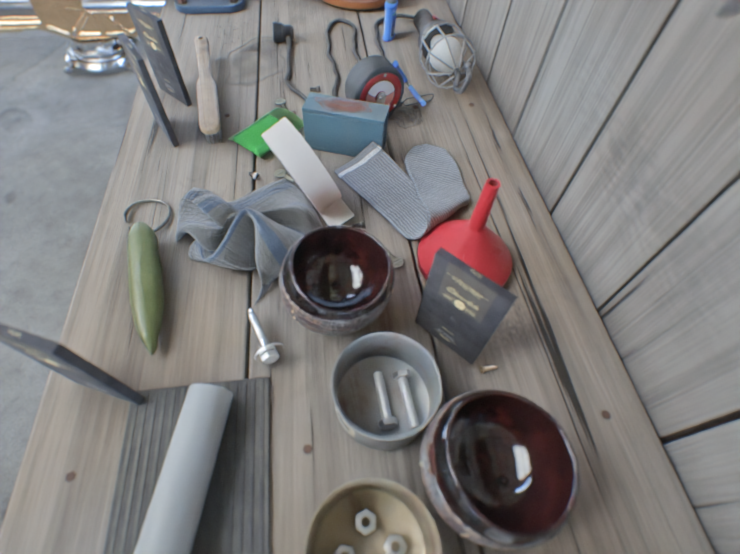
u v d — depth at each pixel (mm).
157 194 577
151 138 641
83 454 390
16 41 2383
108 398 419
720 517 360
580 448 407
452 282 375
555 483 341
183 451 352
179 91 670
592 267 505
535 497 347
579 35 494
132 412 409
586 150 500
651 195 406
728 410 345
